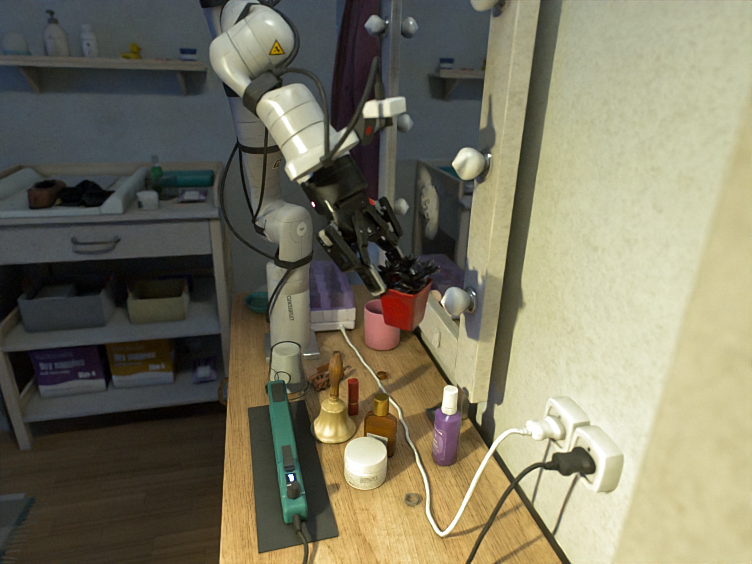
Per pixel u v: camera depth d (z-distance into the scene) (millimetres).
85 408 1935
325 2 2109
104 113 2074
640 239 534
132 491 1745
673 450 271
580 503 671
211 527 1618
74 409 1928
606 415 607
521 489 827
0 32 1893
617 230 567
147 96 2087
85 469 1834
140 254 1741
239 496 775
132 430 2037
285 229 1021
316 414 965
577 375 658
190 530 1605
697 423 255
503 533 726
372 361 1148
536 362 755
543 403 744
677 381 265
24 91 1981
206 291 2240
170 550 1537
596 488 592
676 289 493
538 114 705
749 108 217
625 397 573
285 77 2183
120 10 1954
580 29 606
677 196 484
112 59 1866
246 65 603
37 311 1829
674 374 266
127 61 1879
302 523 729
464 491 797
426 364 1142
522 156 754
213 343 2417
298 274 1079
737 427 234
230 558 677
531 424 657
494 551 698
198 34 2046
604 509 623
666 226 499
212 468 1856
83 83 2017
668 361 509
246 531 717
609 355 595
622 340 571
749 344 225
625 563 314
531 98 720
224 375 2168
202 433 2031
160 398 2006
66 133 2069
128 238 1712
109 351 1991
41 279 2009
